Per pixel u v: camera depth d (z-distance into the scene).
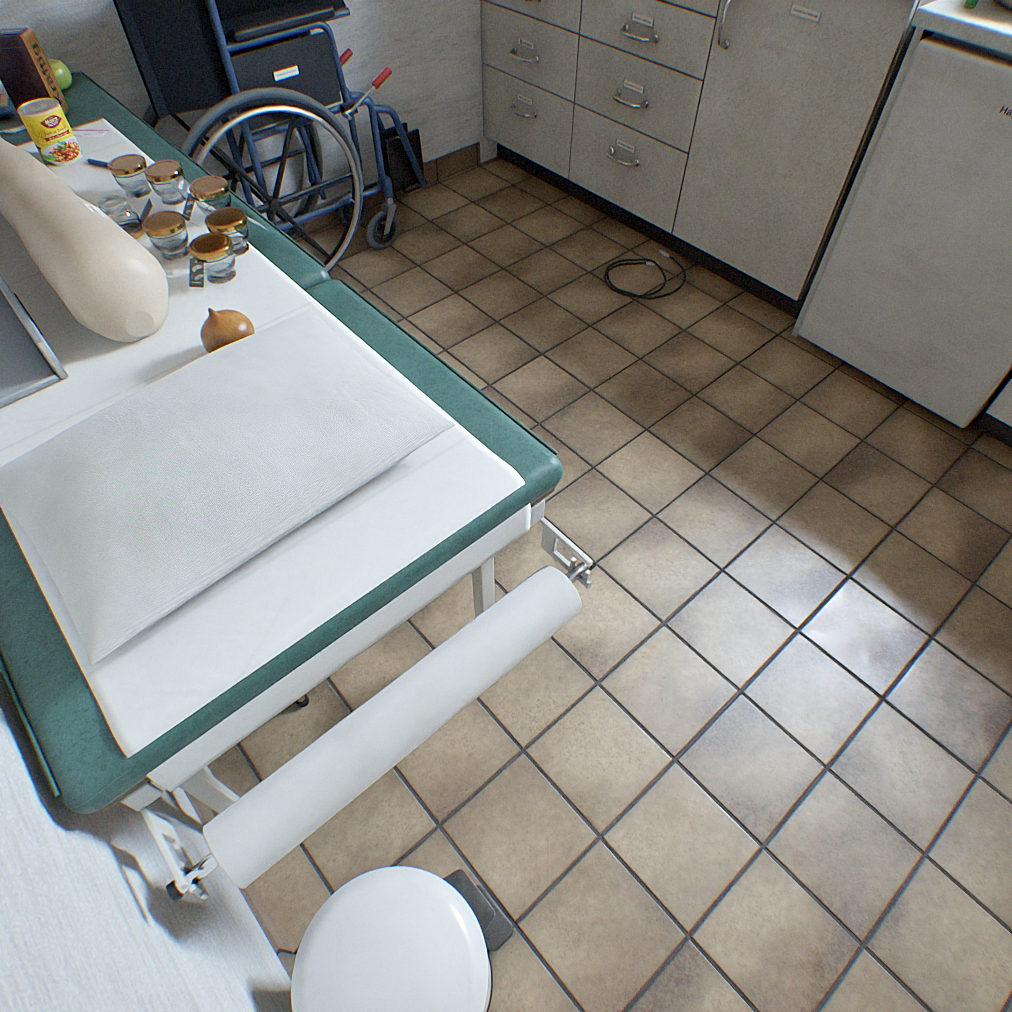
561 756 1.251
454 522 0.765
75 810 0.594
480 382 1.879
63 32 1.568
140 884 0.681
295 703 1.313
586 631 1.409
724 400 1.836
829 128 1.615
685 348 1.970
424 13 2.144
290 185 2.204
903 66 1.418
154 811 0.895
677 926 1.082
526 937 1.074
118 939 0.556
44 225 0.933
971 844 1.152
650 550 1.534
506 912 1.096
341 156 2.262
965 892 1.107
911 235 1.555
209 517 0.674
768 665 1.362
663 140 1.995
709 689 1.330
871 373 1.827
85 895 0.553
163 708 0.628
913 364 1.720
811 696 1.321
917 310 1.638
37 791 0.598
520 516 0.827
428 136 2.443
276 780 0.707
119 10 1.471
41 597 0.707
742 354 1.955
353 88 2.142
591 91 2.097
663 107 1.934
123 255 0.895
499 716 1.298
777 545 1.542
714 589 1.471
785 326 2.036
